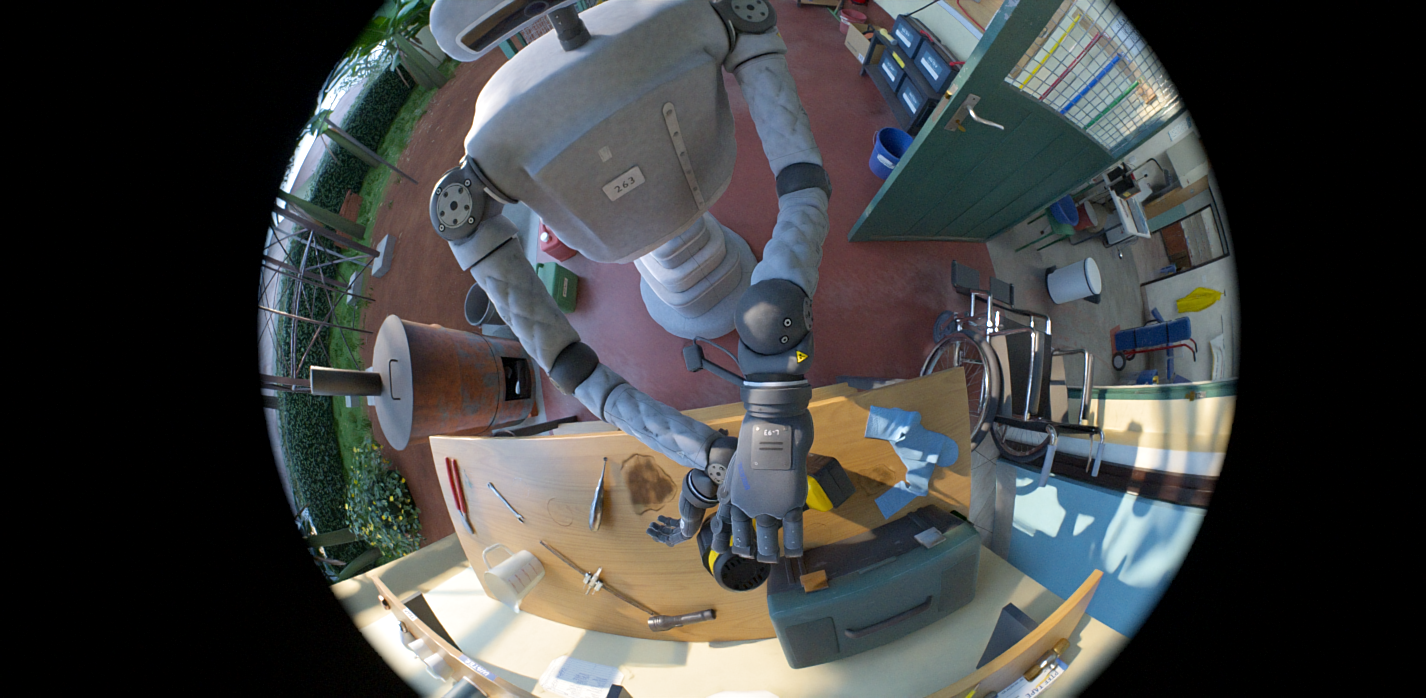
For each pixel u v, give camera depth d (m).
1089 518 0.539
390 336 0.574
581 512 0.514
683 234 0.804
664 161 0.428
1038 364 0.685
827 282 1.496
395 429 0.532
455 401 0.789
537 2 0.095
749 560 0.315
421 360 0.637
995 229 1.335
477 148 0.215
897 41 1.208
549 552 0.497
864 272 1.503
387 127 2.081
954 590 0.320
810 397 0.259
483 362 0.997
